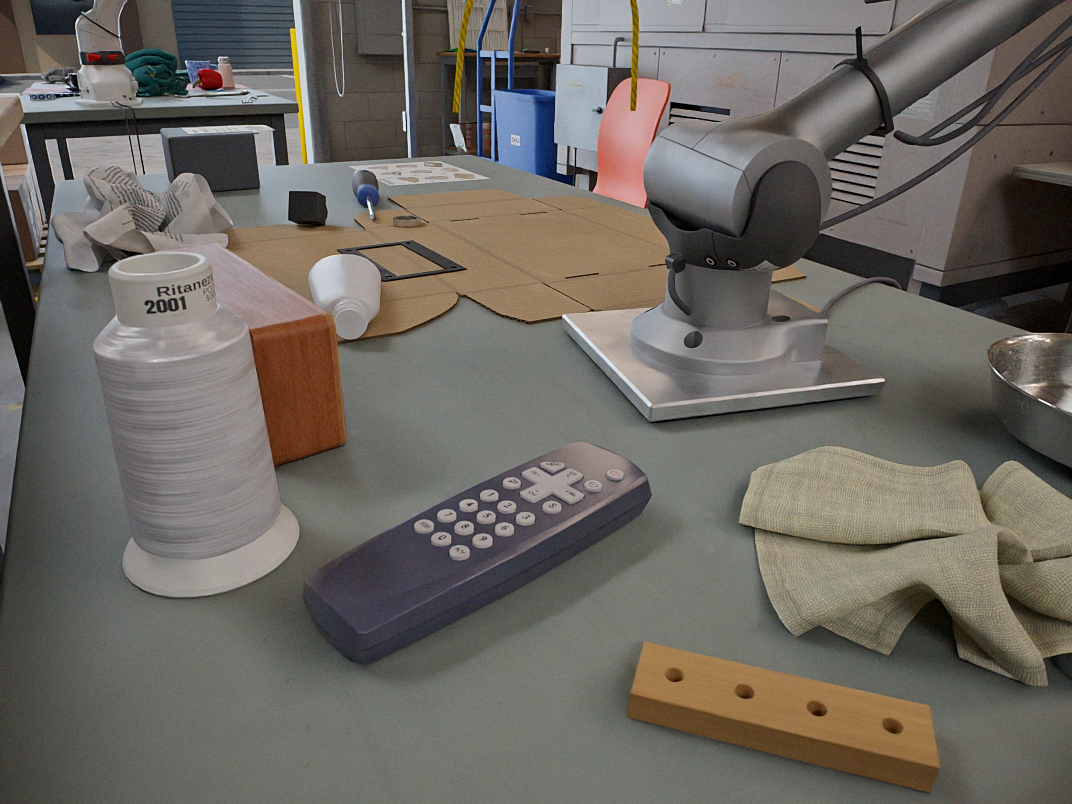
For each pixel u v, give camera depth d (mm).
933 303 638
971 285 1918
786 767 221
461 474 368
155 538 278
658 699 230
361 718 234
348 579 262
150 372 250
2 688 239
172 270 276
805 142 400
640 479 328
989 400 461
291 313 359
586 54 2949
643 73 2674
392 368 484
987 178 1770
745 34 2218
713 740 230
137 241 664
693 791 213
